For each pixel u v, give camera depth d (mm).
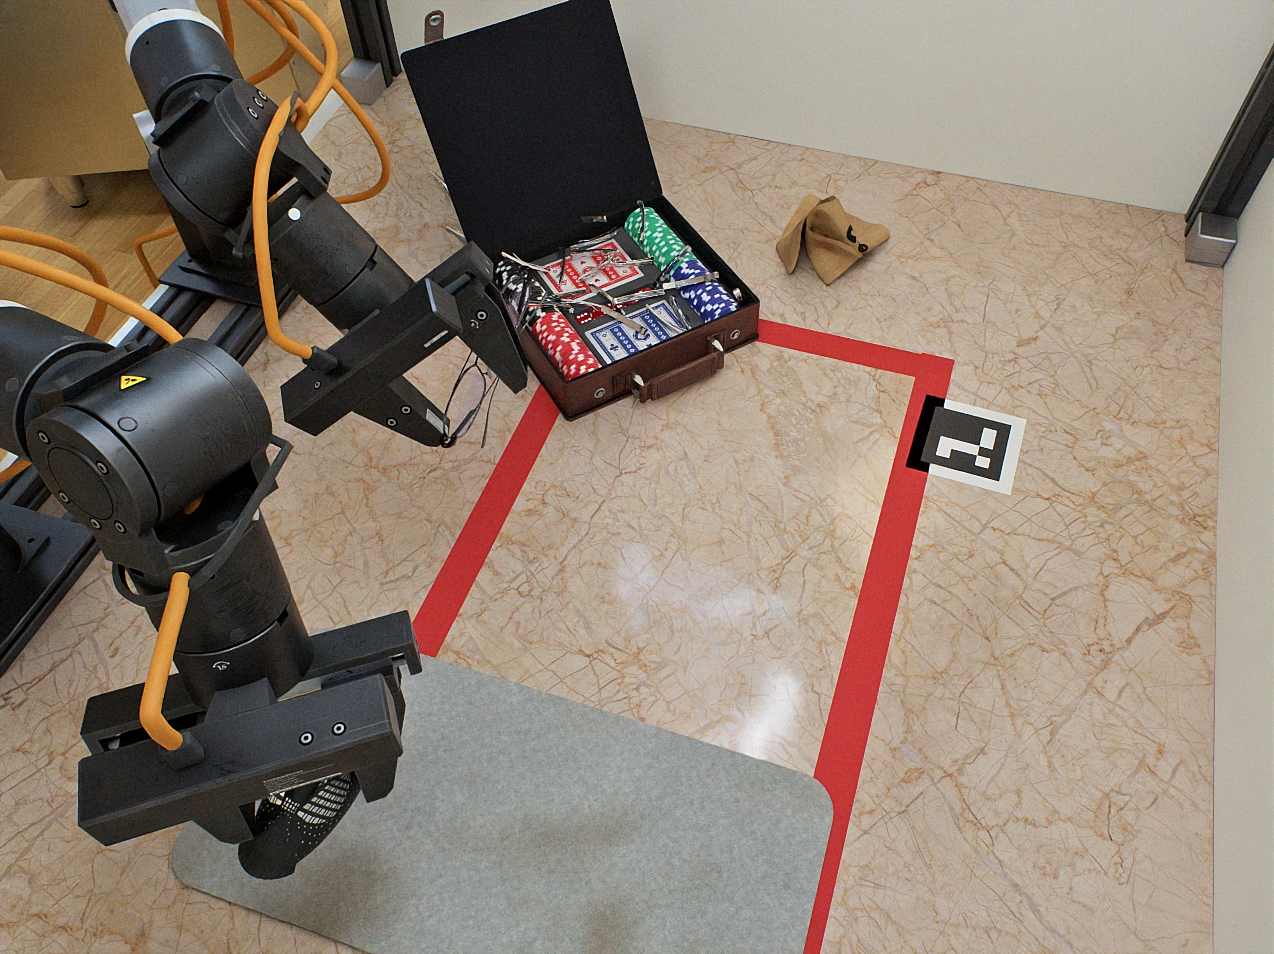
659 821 766
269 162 580
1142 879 741
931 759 795
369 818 772
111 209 2445
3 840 772
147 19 625
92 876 755
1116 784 782
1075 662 841
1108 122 1109
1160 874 743
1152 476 950
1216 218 1102
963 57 1105
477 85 1022
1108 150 1133
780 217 1173
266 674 472
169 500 411
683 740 803
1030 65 1090
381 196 1207
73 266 2330
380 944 720
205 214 611
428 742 806
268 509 945
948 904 733
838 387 1021
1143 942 717
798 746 803
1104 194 1173
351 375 625
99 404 399
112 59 2111
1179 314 1071
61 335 433
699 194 1200
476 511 939
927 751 799
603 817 769
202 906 741
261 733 440
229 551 437
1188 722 810
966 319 1073
